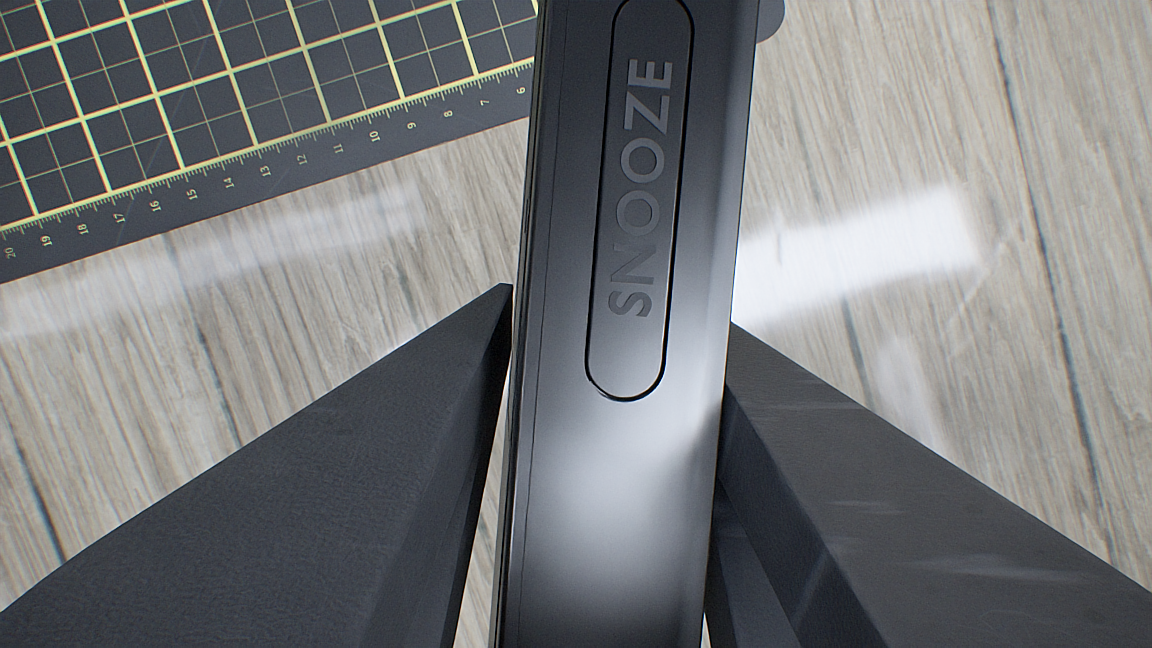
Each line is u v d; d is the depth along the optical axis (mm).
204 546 53
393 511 58
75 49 286
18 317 298
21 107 288
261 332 301
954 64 298
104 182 291
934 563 55
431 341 83
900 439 69
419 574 62
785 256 304
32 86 287
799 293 306
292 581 51
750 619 79
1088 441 316
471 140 296
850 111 299
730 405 77
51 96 288
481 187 298
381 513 57
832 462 66
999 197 304
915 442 69
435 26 289
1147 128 303
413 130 293
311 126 291
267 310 301
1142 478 318
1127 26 299
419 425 68
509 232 300
